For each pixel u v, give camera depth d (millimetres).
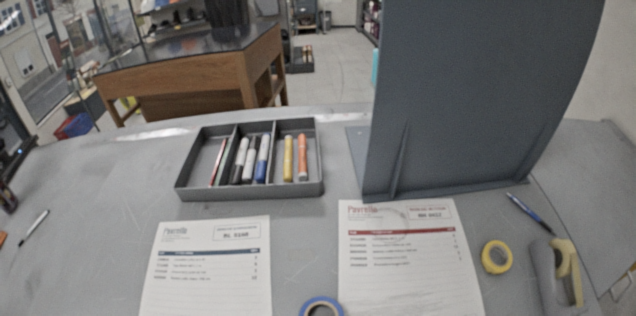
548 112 286
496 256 300
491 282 272
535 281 253
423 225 359
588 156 442
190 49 1238
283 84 1875
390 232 355
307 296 291
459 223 353
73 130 2154
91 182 458
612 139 500
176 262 324
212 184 434
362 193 402
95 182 458
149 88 1333
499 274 276
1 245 274
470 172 381
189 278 306
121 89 1360
